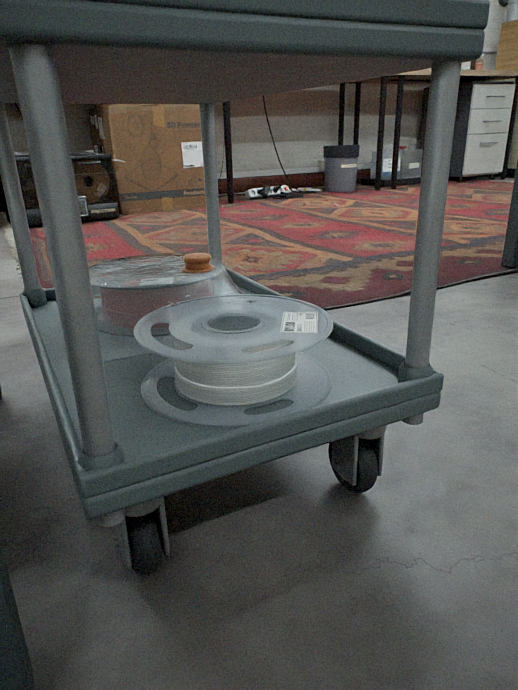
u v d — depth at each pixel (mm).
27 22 277
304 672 414
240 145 3654
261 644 437
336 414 468
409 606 468
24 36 279
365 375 560
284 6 333
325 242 1987
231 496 614
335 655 426
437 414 778
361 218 2496
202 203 3030
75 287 338
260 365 490
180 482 415
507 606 466
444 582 491
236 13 323
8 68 386
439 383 518
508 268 1530
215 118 3517
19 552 542
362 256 1727
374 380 549
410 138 4279
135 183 2823
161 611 470
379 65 423
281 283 1454
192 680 411
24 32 278
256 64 392
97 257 1838
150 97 695
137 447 442
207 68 407
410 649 430
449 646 432
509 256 1522
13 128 3023
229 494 617
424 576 498
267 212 2785
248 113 3607
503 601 471
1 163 748
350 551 529
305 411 455
